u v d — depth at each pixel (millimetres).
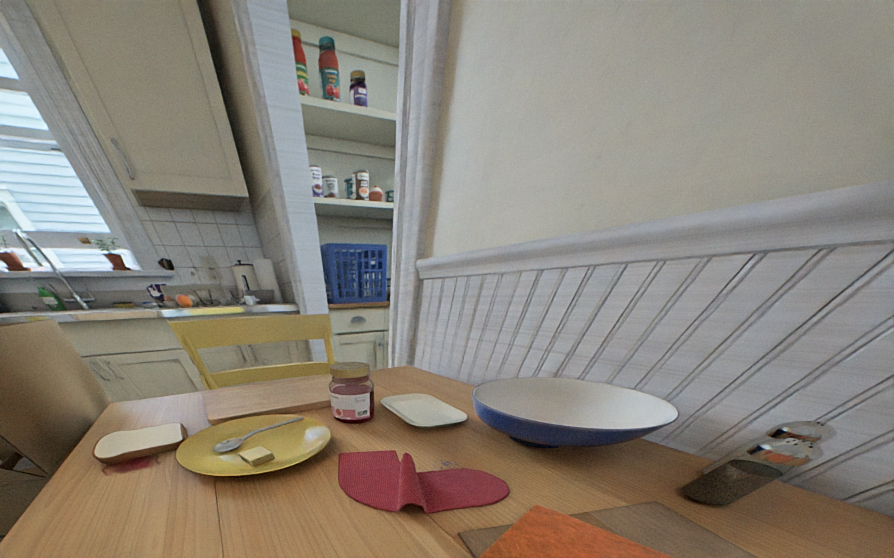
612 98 286
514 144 373
